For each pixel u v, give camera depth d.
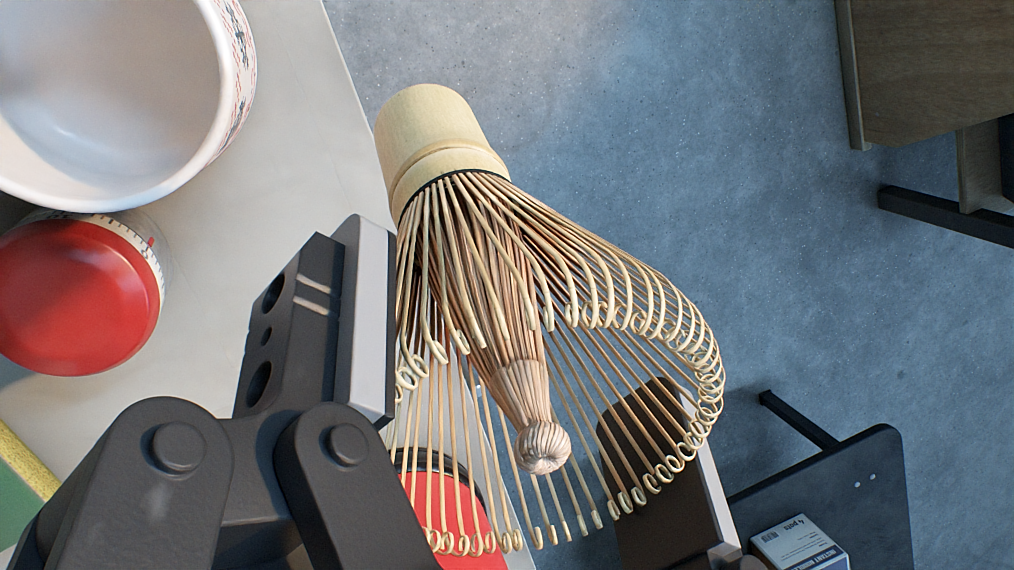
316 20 0.324
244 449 0.082
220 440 0.075
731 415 1.627
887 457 1.348
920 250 1.639
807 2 1.365
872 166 1.527
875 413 1.759
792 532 1.290
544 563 1.602
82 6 0.290
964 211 1.359
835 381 1.687
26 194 0.228
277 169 0.339
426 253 0.126
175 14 0.300
